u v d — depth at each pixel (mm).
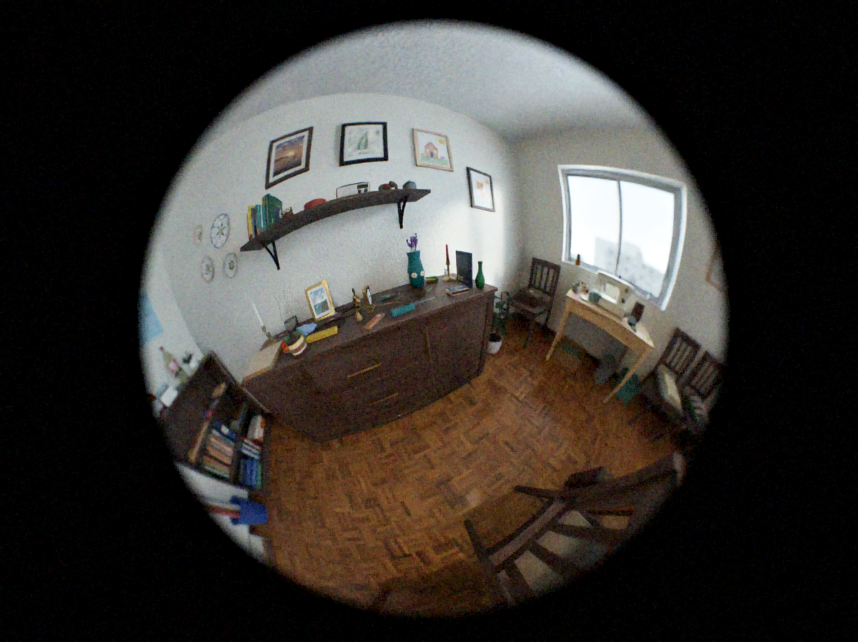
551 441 538
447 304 653
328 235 598
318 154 253
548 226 1064
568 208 784
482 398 1031
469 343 886
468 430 816
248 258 292
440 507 334
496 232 1205
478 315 818
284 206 328
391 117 266
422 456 673
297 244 503
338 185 467
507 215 1179
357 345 522
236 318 318
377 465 588
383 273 891
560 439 514
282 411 380
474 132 526
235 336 324
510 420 809
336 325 591
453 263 1126
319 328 584
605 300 578
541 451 510
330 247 639
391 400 756
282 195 277
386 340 583
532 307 1284
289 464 321
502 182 954
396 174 597
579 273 952
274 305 533
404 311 615
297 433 619
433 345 738
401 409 845
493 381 1154
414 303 694
